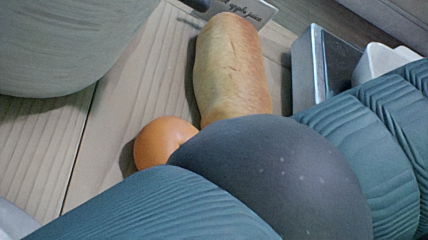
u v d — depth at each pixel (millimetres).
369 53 764
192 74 748
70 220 55
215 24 752
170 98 703
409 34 2946
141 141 600
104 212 54
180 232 52
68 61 547
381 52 802
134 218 53
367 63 757
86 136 608
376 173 64
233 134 62
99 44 547
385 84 71
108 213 54
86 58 556
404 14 2880
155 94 694
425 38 2956
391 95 70
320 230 58
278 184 58
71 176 573
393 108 68
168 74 725
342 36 2690
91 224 53
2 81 545
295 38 924
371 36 2840
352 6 2860
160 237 51
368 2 2840
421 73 73
